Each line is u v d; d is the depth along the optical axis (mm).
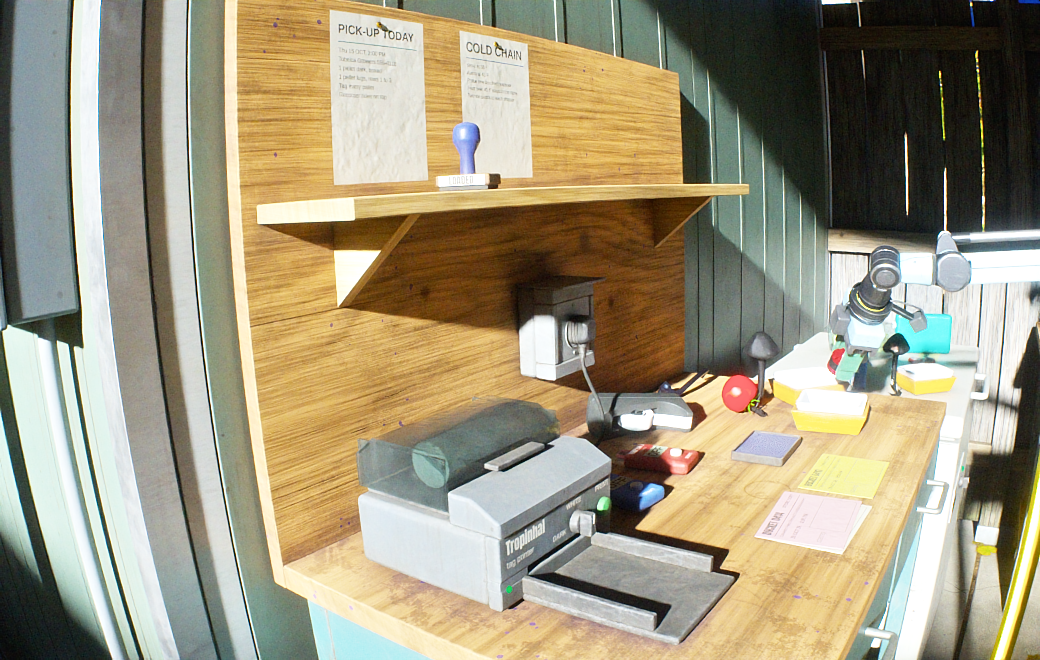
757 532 824
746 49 1864
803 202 2348
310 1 751
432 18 903
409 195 700
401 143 886
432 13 943
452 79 946
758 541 810
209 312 734
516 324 1103
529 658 620
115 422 675
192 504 731
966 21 2162
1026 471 2189
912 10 2275
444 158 950
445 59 931
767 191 2039
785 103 2152
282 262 768
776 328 2189
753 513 885
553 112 1130
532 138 1094
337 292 831
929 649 1836
